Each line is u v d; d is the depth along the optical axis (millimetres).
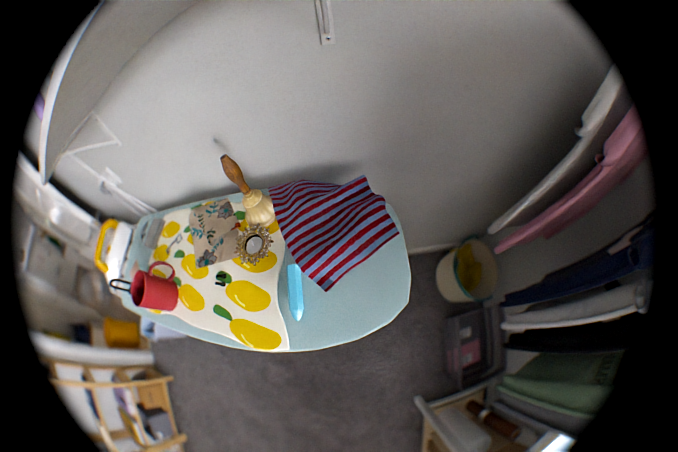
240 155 363
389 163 420
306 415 749
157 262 261
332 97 264
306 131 328
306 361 932
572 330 112
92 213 404
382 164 423
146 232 403
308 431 682
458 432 325
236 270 318
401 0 103
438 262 1116
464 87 216
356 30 156
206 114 250
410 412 689
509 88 181
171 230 386
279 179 454
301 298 273
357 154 393
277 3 107
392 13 125
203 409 713
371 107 283
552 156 297
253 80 216
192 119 249
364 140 356
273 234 343
